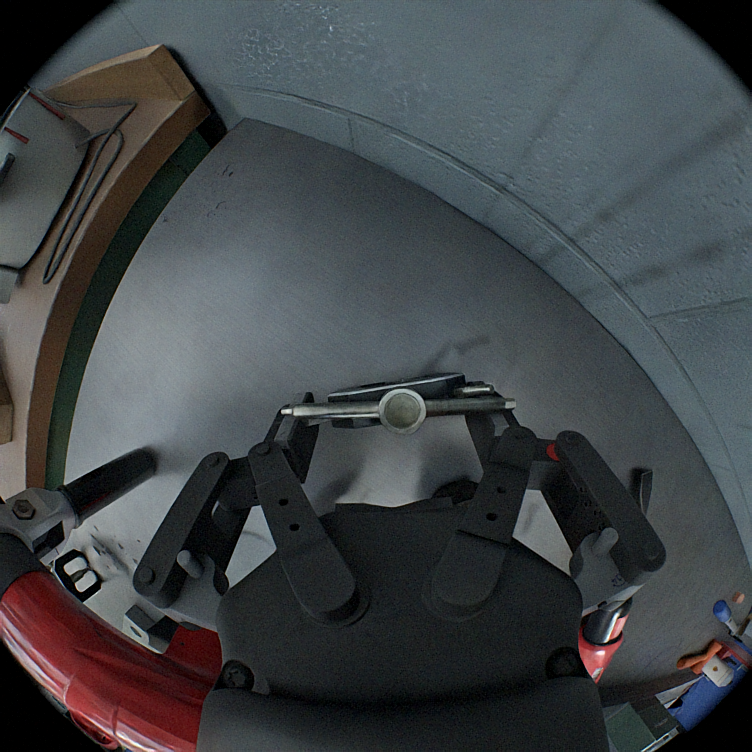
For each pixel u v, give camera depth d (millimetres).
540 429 184
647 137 51
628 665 192
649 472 176
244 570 189
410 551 62
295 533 62
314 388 185
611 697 166
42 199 103
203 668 60
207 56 99
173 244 183
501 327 183
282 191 181
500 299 182
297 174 181
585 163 85
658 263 99
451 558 52
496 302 182
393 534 67
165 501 188
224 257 183
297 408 101
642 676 194
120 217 175
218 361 185
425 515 72
